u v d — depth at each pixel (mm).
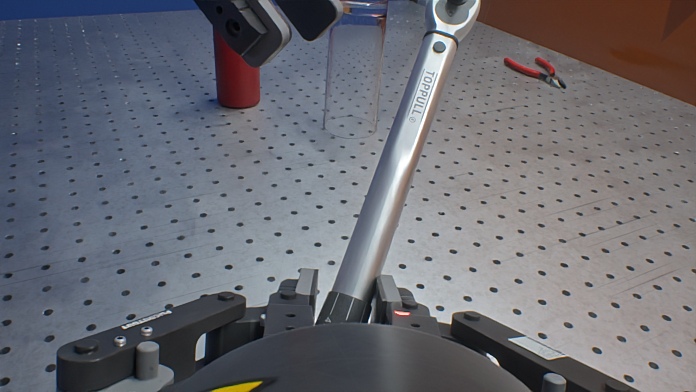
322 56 859
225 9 185
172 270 391
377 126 635
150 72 749
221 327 151
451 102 717
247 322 153
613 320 373
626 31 840
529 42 1017
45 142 551
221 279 386
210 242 422
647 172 574
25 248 402
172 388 103
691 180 565
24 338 327
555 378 119
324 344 66
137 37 891
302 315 133
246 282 385
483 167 561
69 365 108
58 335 331
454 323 154
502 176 546
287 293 161
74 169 507
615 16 852
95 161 523
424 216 473
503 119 677
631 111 731
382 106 690
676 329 368
